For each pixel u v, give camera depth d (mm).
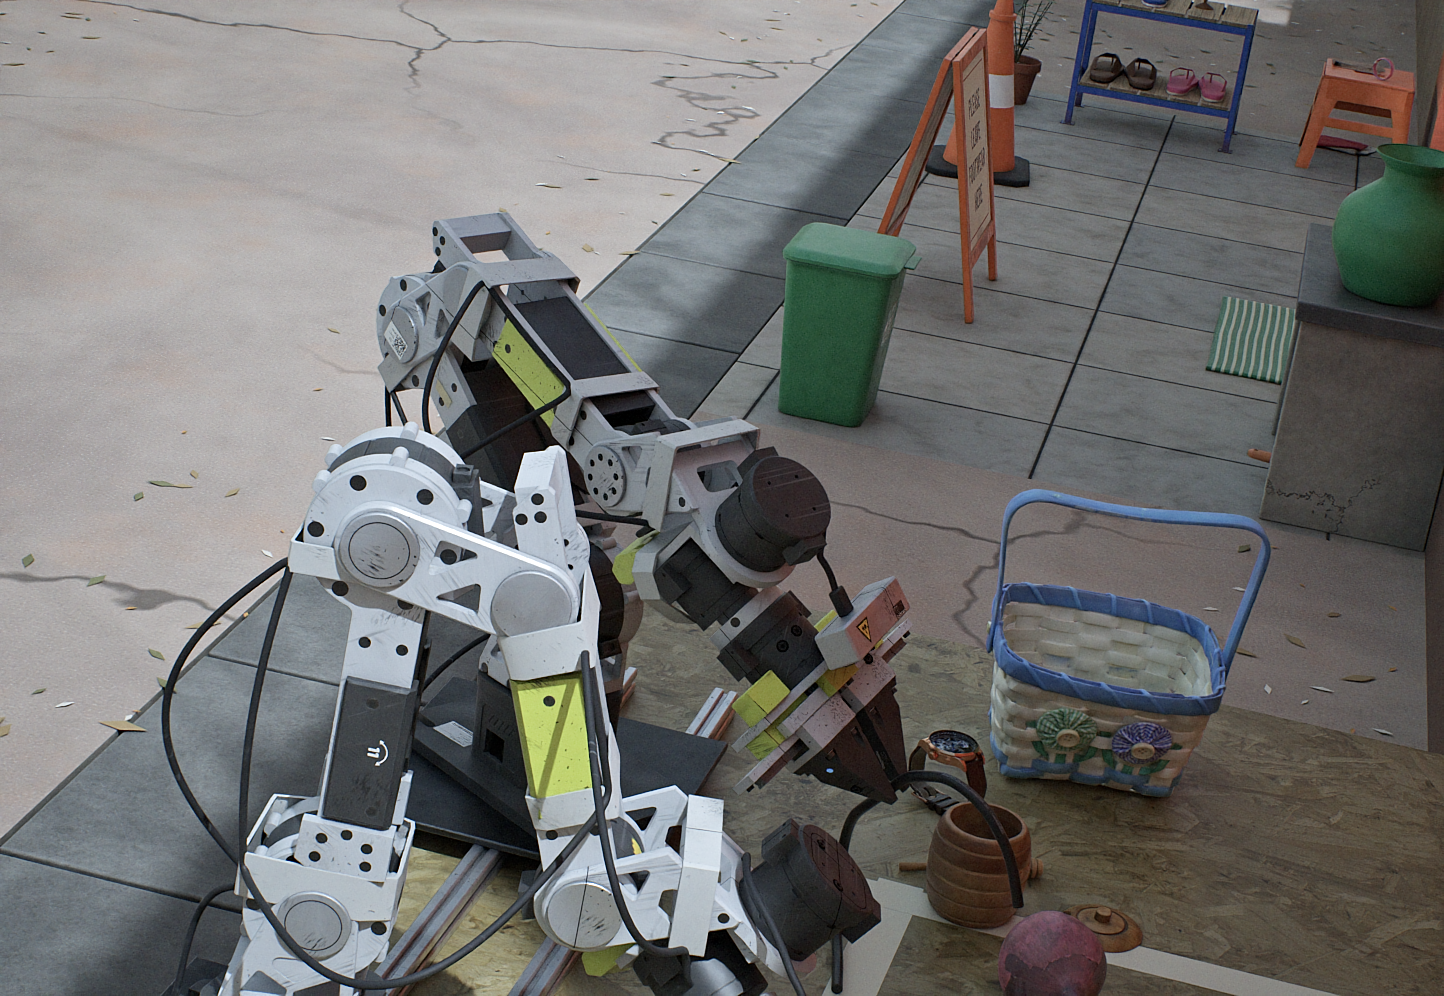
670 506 1697
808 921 1422
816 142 7569
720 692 2090
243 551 4435
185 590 4265
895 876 1893
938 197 7162
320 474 1343
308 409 5087
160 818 3591
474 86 7669
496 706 1873
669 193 6848
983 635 4496
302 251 6007
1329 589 4887
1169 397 5815
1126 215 7236
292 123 7032
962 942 1820
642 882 1422
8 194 6128
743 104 7883
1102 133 8123
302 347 5409
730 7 9207
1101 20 9854
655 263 6271
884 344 5401
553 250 6259
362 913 1419
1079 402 5706
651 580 1717
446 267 1843
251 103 7172
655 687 2129
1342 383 5047
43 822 3543
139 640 4077
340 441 4953
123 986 3208
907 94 8297
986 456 5318
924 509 5005
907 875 1897
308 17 8233
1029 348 6017
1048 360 5952
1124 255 6853
